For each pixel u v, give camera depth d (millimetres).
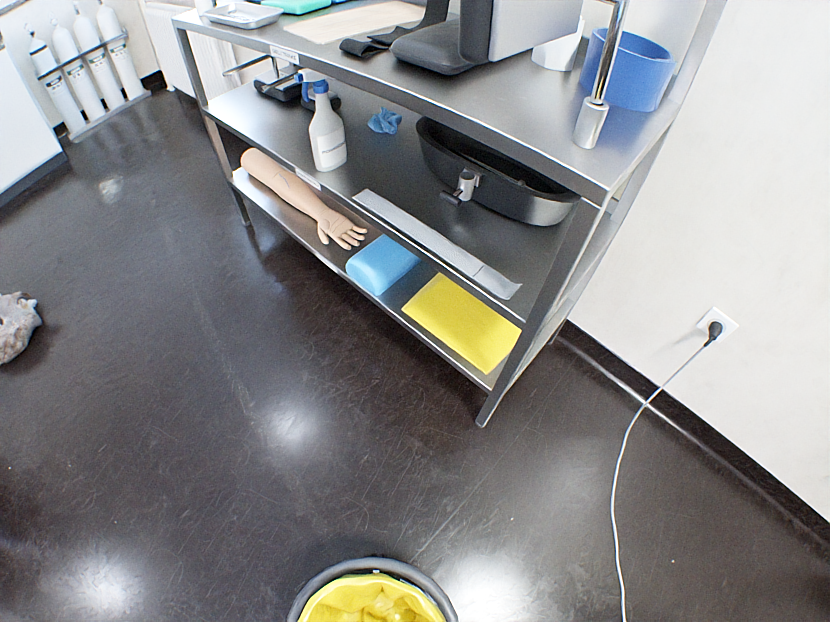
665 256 862
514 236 810
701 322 875
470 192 801
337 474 1072
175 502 989
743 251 698
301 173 936
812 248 569
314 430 1144
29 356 1225
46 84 1845
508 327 1053
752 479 1007
